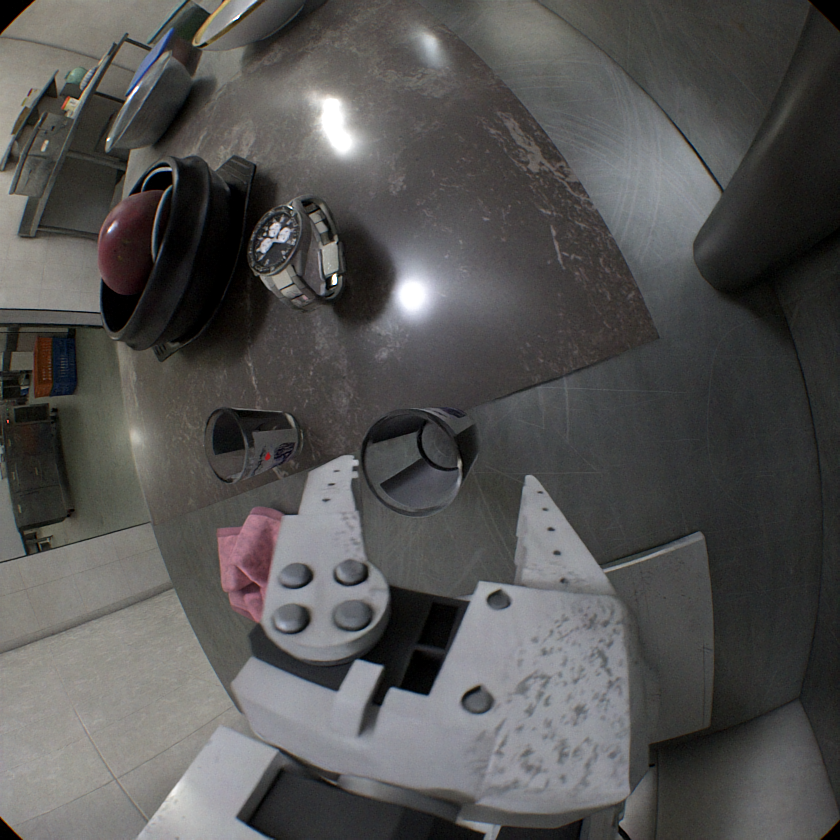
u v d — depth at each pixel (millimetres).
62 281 1343
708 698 143
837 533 102
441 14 180
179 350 325
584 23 126
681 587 156
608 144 157
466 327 204
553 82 161
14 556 2363
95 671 551
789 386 130
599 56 142
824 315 89
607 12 95
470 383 206
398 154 210
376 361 229
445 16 179
